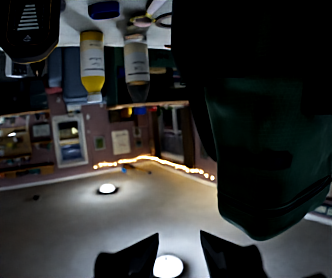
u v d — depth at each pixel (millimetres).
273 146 268
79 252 2043
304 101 238
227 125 333
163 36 554
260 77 234
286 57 217
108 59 1784
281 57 218
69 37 462
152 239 148
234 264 91
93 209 3194
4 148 3950
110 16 356
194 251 2037
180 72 272
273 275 1476
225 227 2441
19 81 3849
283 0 219
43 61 2191
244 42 246
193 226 2558
